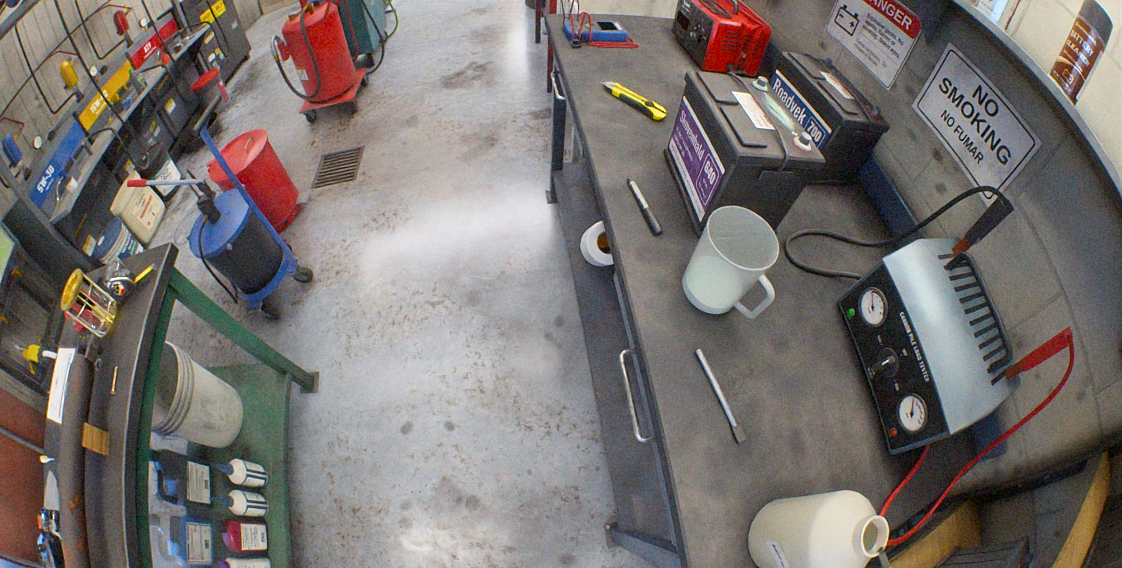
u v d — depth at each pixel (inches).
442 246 67.95
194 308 29.56
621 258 25.36
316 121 86.60
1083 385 9.10
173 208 71.74
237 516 35.95
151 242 66.03
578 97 34.04
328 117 87.27
